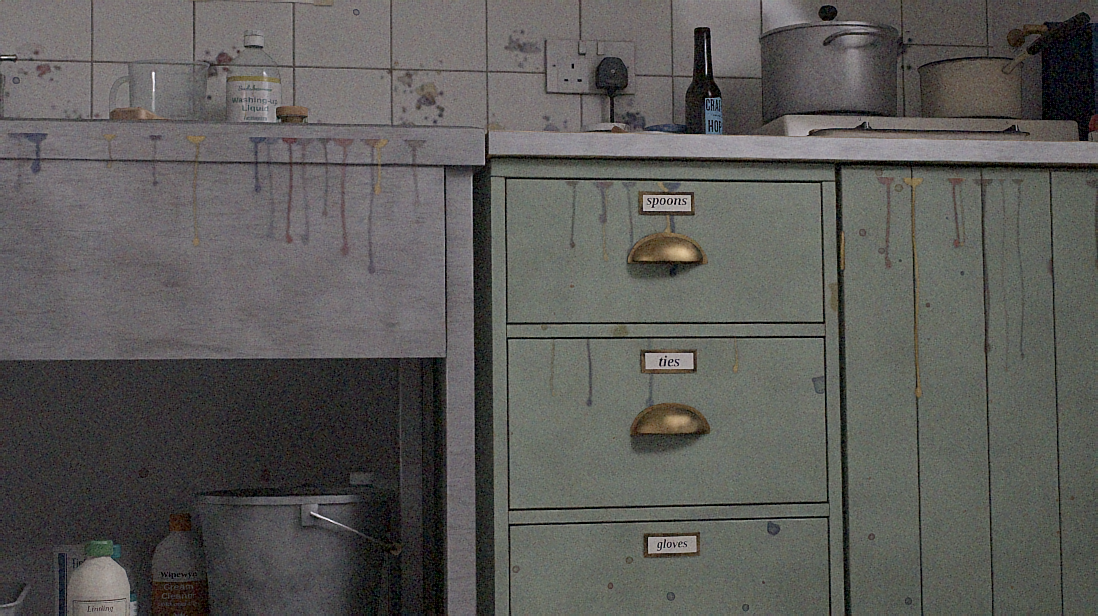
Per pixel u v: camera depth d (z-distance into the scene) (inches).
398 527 105.33
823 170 89.21
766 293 88.32
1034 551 90.15
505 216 86.24
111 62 105.59
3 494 103.26
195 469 105.45
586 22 111.38
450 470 84.66
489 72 109.99
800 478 88.08
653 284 87.22
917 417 89.46
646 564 86.31
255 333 82.65
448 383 84.89
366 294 83.76
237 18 107.19
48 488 103.76
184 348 81.99
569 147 86.03
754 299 88.18
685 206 87.70
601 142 86.36
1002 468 90.09
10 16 104.63
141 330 81.66
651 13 112.24
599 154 86.30
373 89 108.53
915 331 89.60
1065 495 90.67
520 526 85.24
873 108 101.97
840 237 89.01
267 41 107.45
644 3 112.19
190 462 105.42
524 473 85.42
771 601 87.41
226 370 106.15
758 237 88.41
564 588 85.46
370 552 89.45
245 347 82.53
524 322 85.89
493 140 85.33
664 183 87.62
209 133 82.57
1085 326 91.45
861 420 88.79
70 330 81.05
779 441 87.98
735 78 113.06
